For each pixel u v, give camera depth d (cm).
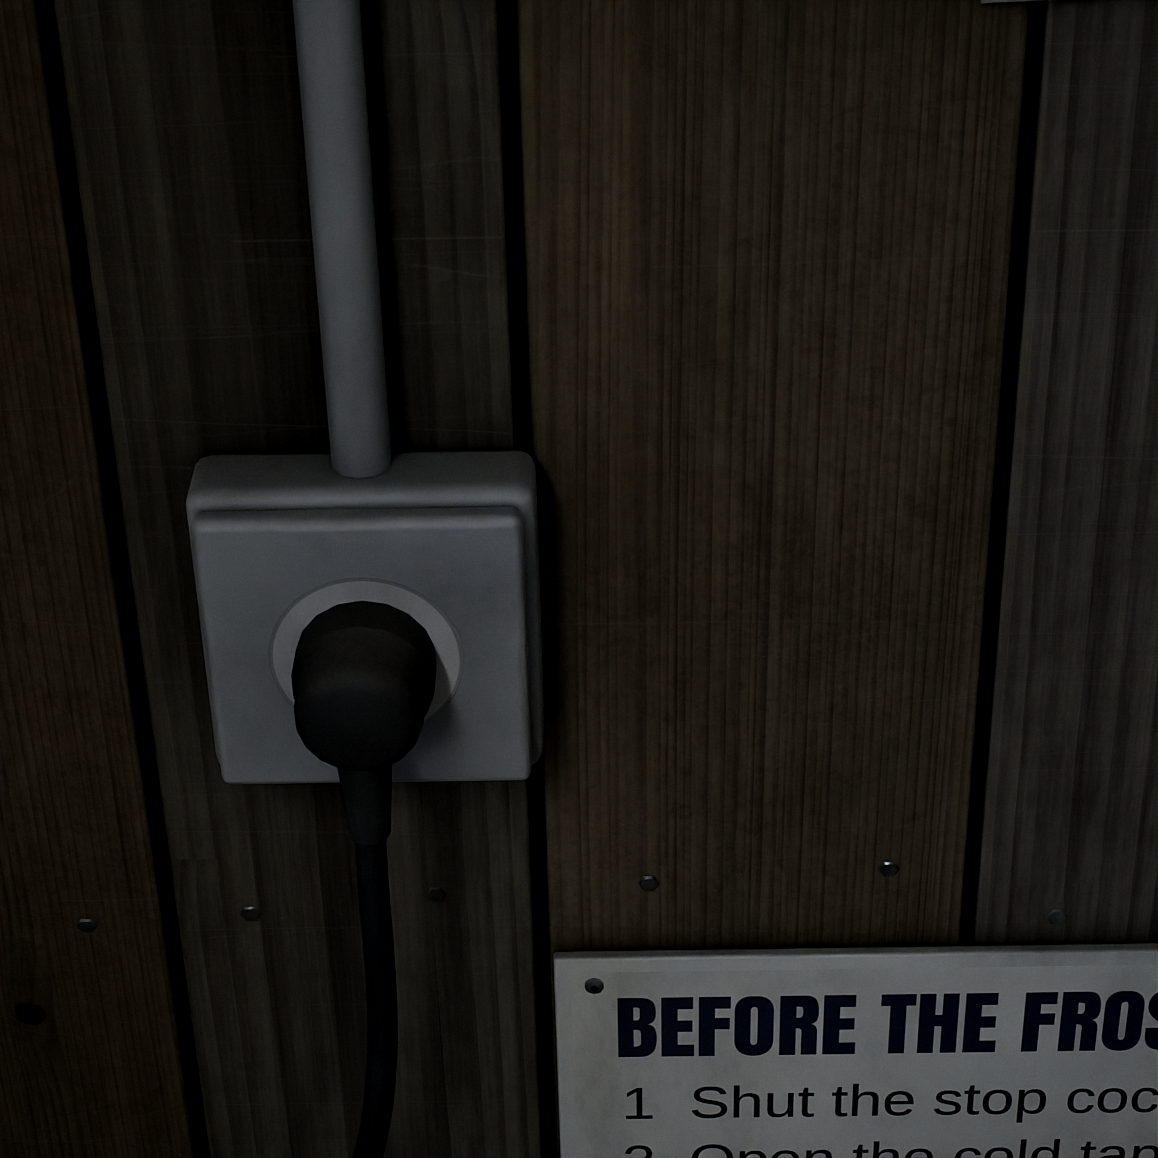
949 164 64.0
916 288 65.8
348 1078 80.4
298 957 77.8
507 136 65.4
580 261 65.4
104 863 75.8
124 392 67.4
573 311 66.2
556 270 65.6
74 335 66.5
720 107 63.2
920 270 65.6
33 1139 81.8
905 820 75.0
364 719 64.6
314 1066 80.1
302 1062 80.0
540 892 78.5
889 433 68.1
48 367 67.0
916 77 62.8
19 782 74.2
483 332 66.5
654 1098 79.9
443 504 66.1
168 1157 82.2
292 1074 80.3
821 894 76.5
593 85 62.9
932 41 62.3
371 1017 70.9
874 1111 80.2
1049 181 64.2
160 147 63.8
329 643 65.4
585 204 64.6
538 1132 81.7
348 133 61.5
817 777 74.2
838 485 69.0
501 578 66.2
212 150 63.8
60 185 64.4
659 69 62.7
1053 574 70.4
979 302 66.1
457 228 64.9
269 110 63.3
